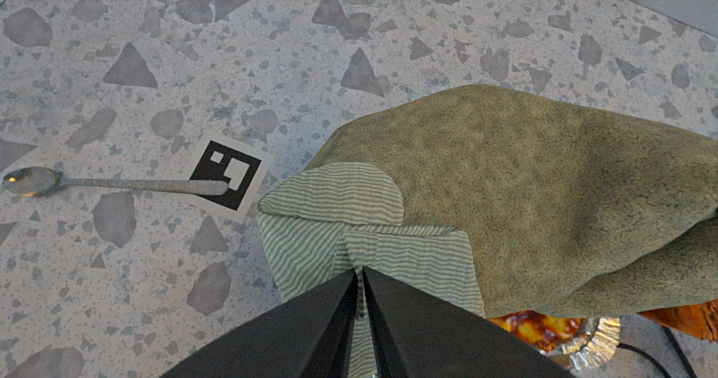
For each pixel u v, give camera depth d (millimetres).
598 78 244
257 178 201
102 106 201
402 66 229
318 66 222
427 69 231
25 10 210
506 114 153
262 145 206
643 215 108
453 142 146
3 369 166
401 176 124
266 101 213
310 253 94
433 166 135
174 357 175
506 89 162
